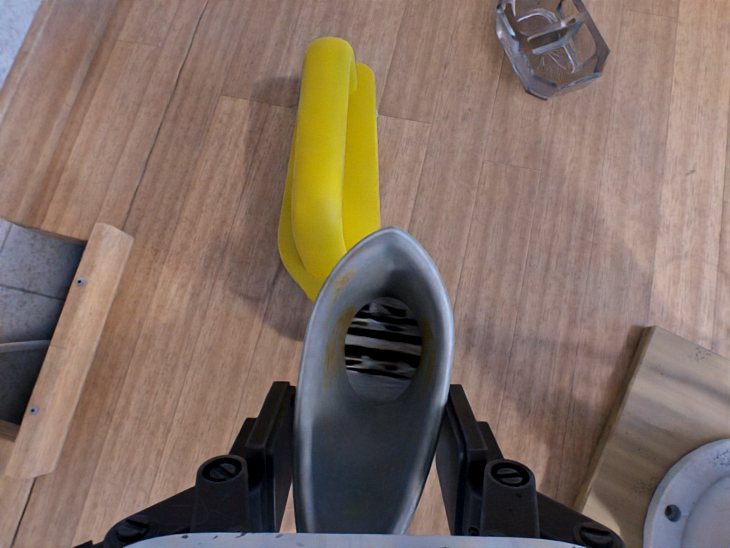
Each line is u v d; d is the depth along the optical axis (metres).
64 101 0.350
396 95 0.345
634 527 0.258
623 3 0.350
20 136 0.320
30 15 0.319
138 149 0.349
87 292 0.295
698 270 0.301
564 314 0.300
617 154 0.323
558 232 0.313
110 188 0.343
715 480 0.252
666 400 0.272
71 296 0.294
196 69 0.361
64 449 0.302
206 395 0.304
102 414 0.305
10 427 0.333
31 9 0.319
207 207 0.334
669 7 0.347
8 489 0.298
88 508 0.292
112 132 0.354
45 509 0.294
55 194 0.345
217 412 0.301
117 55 0.370
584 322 0.298
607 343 0.295
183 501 0.111
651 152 0.322
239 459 0.119
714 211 0.309
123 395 0.307
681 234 0.307
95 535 0.288
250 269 0.321
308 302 0.313
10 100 0.308
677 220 0.309
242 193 0.335
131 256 0.329
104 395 0.308
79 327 0.293
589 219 0.314
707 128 0.323
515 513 0.102
